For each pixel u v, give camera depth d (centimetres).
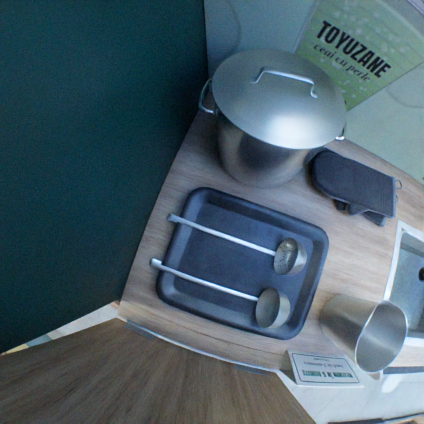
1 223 11.0
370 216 44.3
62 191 17.9
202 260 44.0
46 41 8.7
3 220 11.2
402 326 26.1
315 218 46.1
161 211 46.5
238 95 26.8
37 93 10.5
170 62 28.0
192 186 47.6
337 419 103.0
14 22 5.4
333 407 106.4
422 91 23.6
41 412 7.8
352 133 47.0
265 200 47.0
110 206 28.8
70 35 10.3
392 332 28.1
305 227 43.6
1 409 5.4
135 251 44.4
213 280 43.2
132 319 41.6
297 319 40.1
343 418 102.8
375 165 49.1
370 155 49.7
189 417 16.4
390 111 33.2
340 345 30.3
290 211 46.5
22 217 13.3
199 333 41.2
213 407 19.8
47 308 18.5
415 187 48.0
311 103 26.5
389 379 108.3
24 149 11.6
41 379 11.4
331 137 25.9
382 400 103.6
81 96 15.4
